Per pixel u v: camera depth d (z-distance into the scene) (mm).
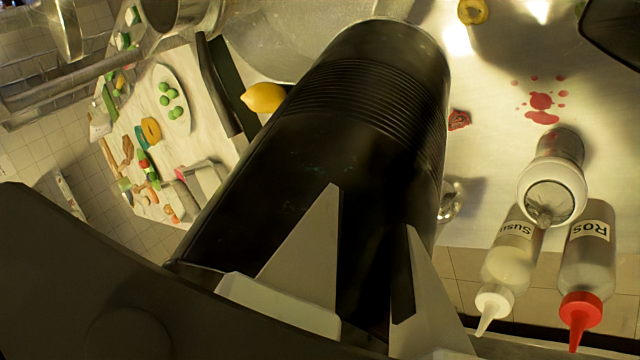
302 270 62
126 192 1854
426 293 78
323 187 104
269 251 87
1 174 2227
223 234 93
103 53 2932
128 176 1701
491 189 417
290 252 64
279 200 100
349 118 128
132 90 976
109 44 895
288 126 130
